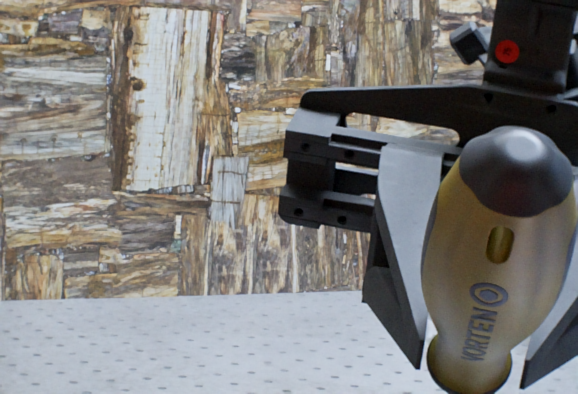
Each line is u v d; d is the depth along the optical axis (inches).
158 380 34.08
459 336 13.75
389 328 15.54
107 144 44.07
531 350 14.33
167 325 41.01
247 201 46.77
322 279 48.59
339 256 48.81
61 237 43.70
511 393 34.92
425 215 15.70
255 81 46.34
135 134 44.49
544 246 12.45
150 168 44.90
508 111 17.73
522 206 12.05
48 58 42.74
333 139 17.69
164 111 44.88
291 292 48.05
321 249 48.42
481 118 17.86
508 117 17.77
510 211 12.06
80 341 37.93
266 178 47.01
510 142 12.13
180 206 45.59
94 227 44.21
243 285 47.10
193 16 44.94
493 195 12.09
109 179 44.25
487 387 15.00
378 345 40.04
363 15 48.04
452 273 12.91
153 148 44.86
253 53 46.17
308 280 48.32
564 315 14.68
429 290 13.59
